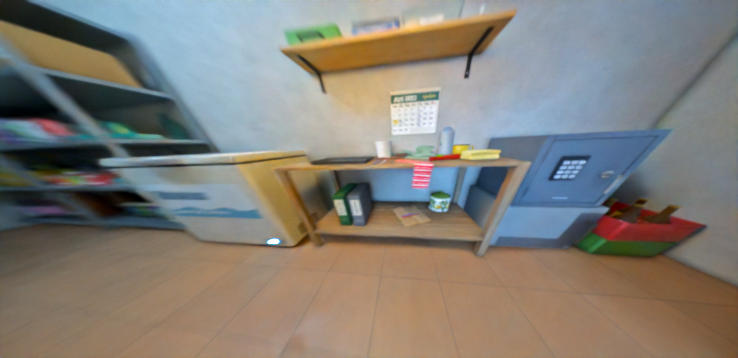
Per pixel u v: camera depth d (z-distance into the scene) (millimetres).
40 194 1484
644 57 637
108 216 1375
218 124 1050
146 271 792
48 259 925
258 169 671
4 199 1349
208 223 856
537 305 545
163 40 809
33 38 609
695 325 468
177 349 470
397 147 989
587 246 777
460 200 1168
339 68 767
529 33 637
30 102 898
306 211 786
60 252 989
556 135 523
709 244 630
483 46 642
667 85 676
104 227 1256
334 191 1272
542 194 657
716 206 615
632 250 720
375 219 946
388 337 475
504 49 673
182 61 855
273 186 748
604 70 673
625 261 714
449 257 789
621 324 480
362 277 695
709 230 629
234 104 958
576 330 470
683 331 456
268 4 683
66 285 728
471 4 612
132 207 1294
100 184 997
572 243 777
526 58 681
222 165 599
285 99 904
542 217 707
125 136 833
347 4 653
